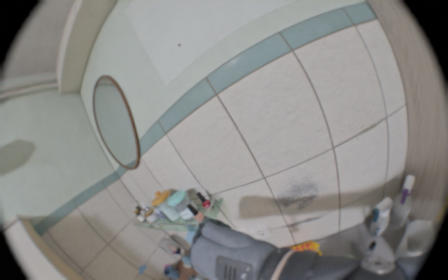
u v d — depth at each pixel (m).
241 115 0.272
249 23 0.184
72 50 0.233
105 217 0.428
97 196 0.440
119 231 0.453
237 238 0.104
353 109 0.181
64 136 0.359
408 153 0.121
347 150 0.217
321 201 0.287
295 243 0.389
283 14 0.154
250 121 0.272
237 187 0.352
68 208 0.281
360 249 0.184
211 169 0.353
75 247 0.222
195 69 0.259
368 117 0.170
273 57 0.204
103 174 0.518
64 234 0.209
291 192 0.304
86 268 0.206
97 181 0.472
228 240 0.104
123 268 0.348
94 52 0.324
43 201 0.180
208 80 0.263
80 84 0.435
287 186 0.303
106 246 0.352
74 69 0.323
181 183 0.416
